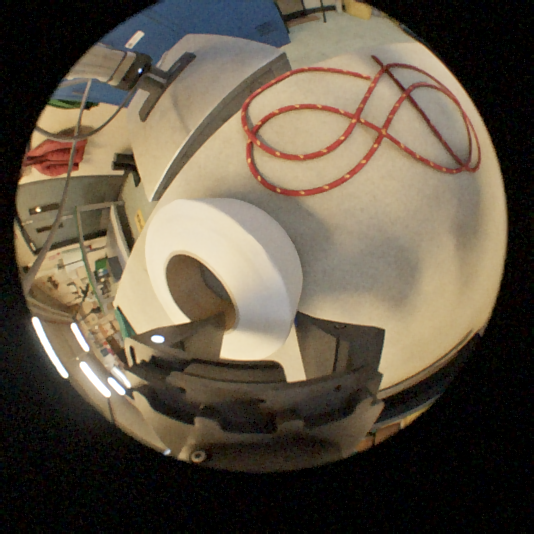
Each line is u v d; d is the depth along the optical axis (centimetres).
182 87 17.9
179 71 17.0
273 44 57.1
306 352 7.1
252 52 12.6
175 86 18.5
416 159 7.4
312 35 48.0
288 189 12.2
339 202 10.9
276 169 12.2
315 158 10.9
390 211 9.3
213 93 16.1
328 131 10.1
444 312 6.5
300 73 9.4
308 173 11.4
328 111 9.6
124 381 234.3
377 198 9.6
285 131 11.3
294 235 12.6
